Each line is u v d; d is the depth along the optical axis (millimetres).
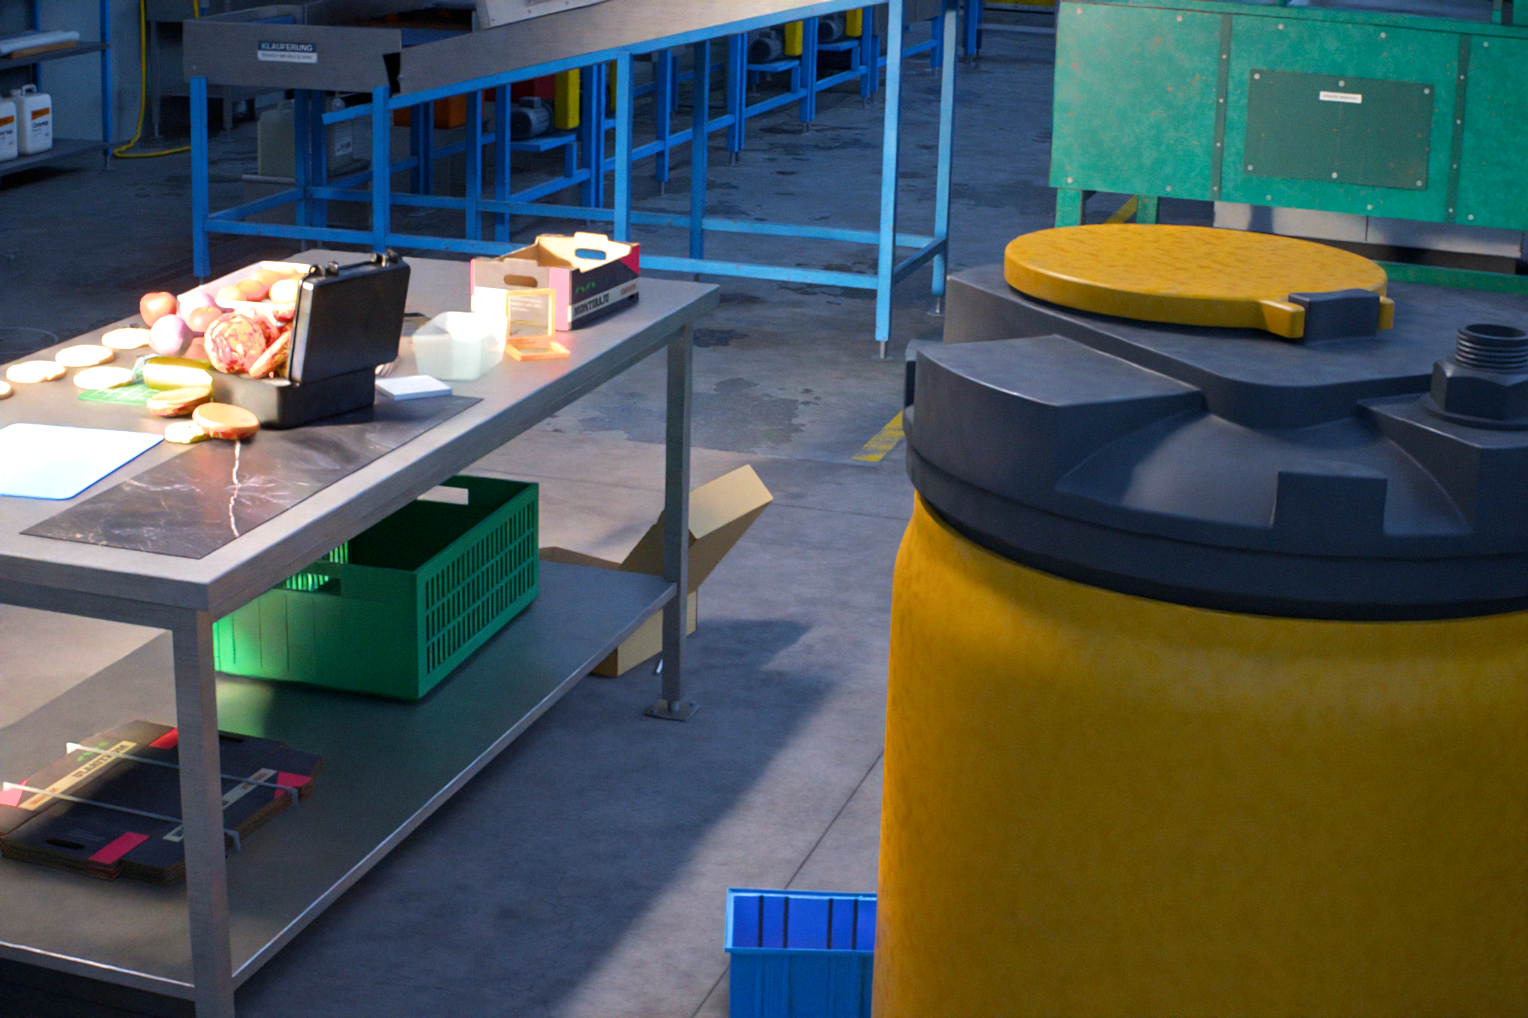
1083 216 7311
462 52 8270
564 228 10256
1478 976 2760
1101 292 2948
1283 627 2616
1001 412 2720
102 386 3813
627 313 4483
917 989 3020
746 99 14665
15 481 3301
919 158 12535
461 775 3910
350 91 8435
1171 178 7155
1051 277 3002
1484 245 9899
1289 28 6933
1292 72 6961
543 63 8158
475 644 4423
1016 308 3064
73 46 11152
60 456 3429
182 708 3041
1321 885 2674
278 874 3516
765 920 3842
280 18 9093
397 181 10974
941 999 2969
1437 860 2683
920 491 2933
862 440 7085
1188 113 7088
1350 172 6987
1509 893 2744
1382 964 2709
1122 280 2969
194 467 3404
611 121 10374
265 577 3178
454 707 4185
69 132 11947
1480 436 2588
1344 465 2577
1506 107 6808
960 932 2916
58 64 11766
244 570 3021
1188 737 2656
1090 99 7162
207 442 3533
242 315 3678
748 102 14528
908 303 8983
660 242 10007
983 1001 2901
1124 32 7078
